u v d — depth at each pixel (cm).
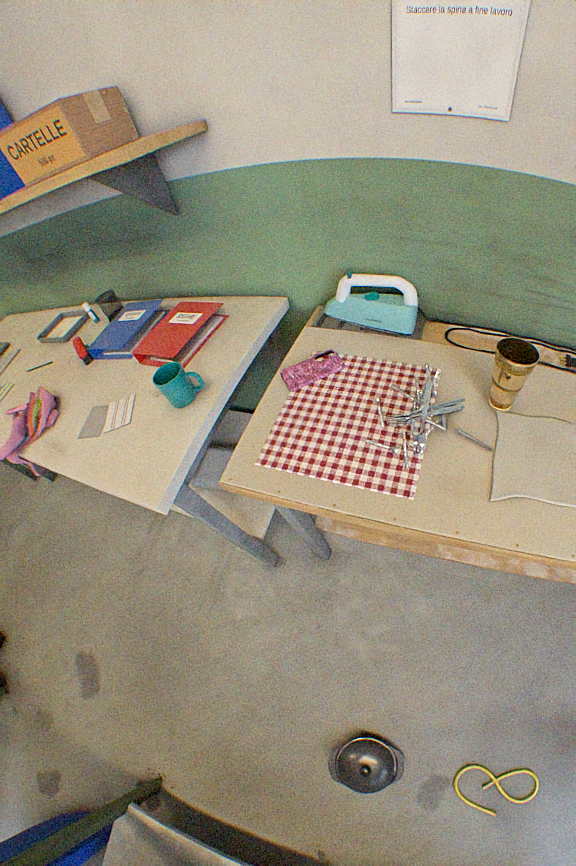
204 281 90.4
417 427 68.7
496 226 59.0
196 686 117.8
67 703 108.9
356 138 48.3
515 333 83.8
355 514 60.4
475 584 136.5
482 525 58.4
